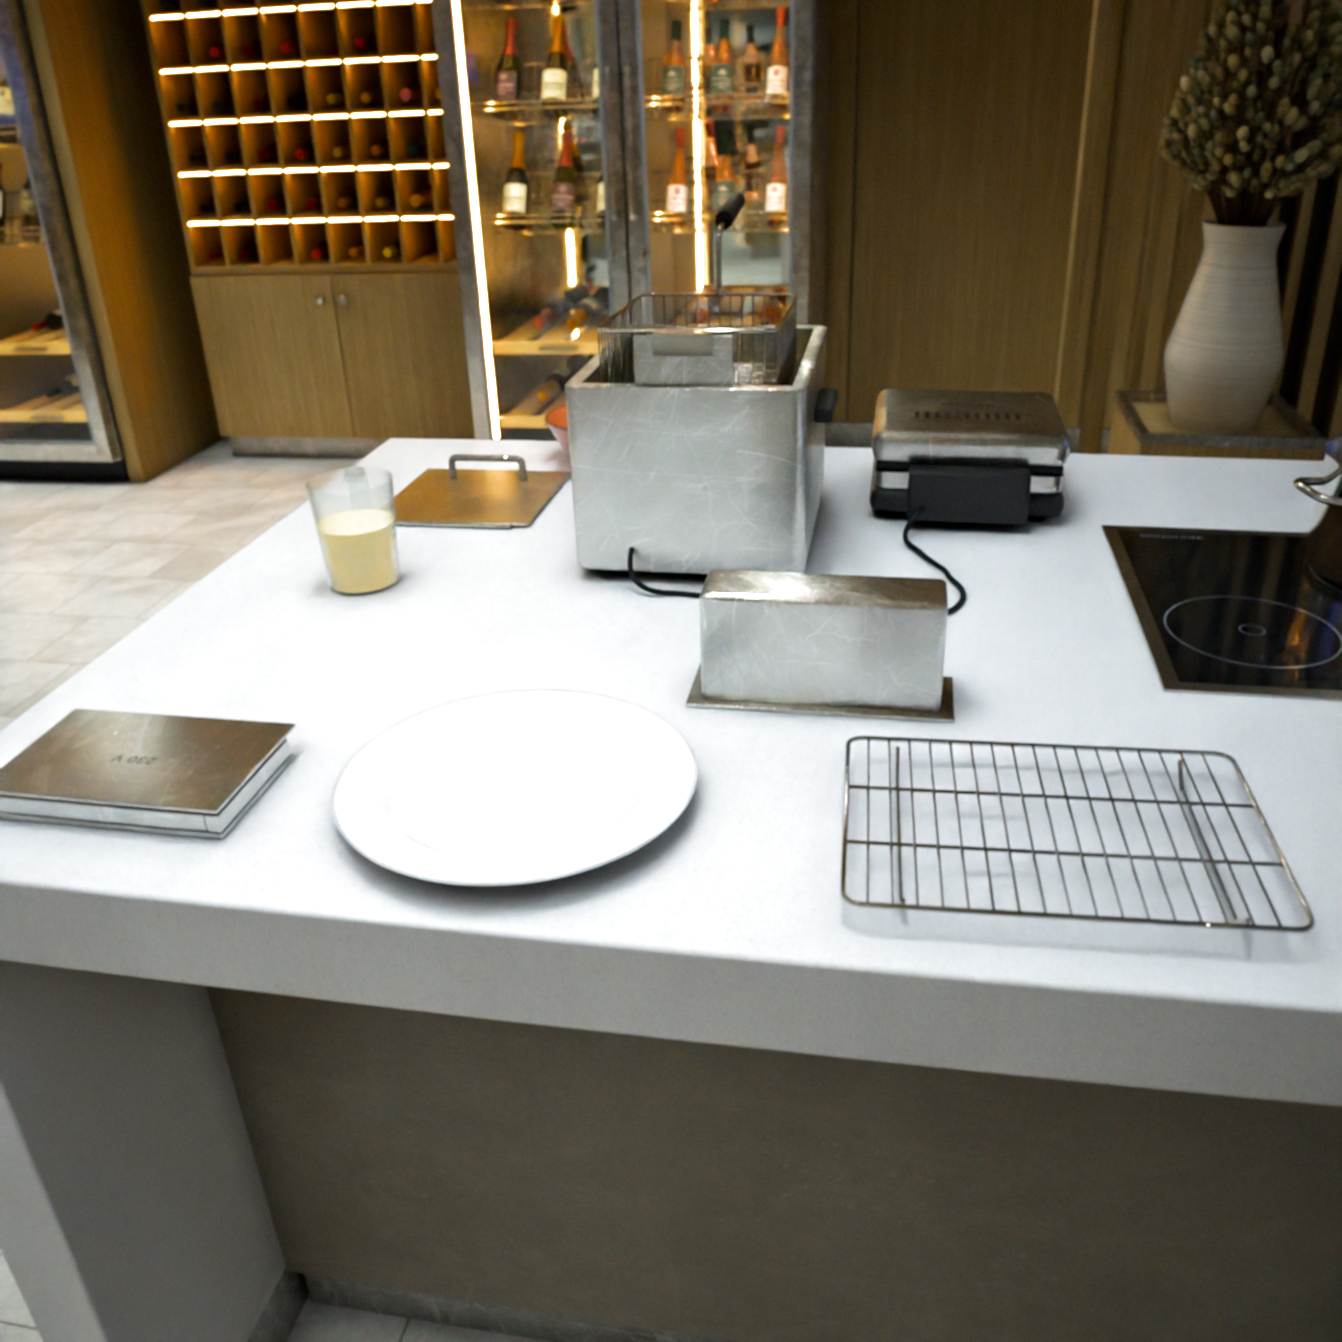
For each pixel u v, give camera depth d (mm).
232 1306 1362
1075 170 4263
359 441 4926
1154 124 4149
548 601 1279
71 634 3481
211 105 4444
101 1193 1113
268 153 4460
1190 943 761
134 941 863
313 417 4836
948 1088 1155
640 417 1230
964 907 768
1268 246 2608
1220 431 2772
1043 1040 753
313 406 4814
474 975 816
